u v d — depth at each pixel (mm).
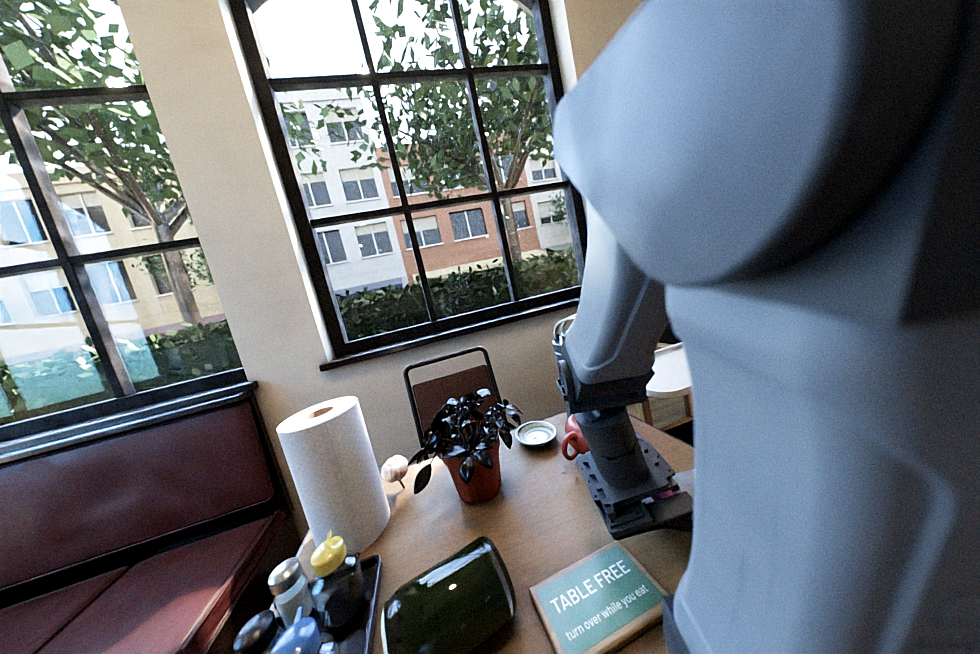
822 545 65
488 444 430
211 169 948
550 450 562
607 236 134
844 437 53
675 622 141
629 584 290
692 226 56
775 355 57
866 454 52
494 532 402
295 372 1052
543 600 293
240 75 947
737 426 81
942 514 53
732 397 79
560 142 124
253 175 977
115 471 886
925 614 61
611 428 274
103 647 639
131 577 837
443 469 581
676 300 85
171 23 896
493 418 452
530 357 1269
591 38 1225
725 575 105
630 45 63
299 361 1053
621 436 279
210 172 948
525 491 467
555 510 415
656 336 186
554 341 632
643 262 77
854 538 60
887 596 62
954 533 53
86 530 869
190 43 911
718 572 109
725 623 109
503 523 413
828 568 66
